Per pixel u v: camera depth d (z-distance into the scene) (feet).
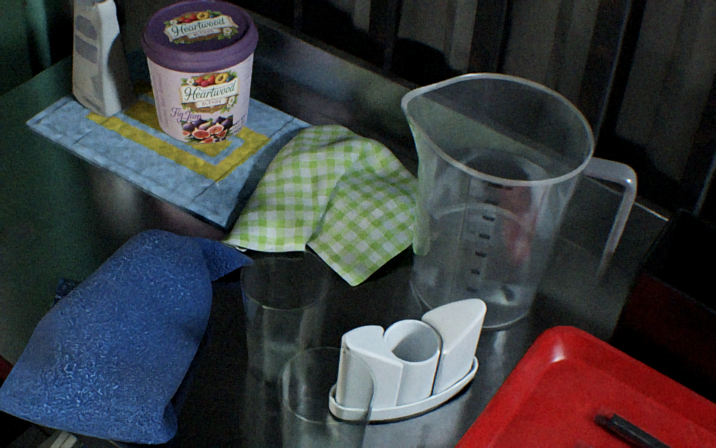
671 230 2.576
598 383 2.514
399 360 2.386
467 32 3.085
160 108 3.255
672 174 2.834
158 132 3.336
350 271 2.883
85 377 2.565
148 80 3.553
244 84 3.184
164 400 2.488
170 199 3.105
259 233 2.941
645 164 2.962
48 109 3.447
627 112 2.930
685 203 2.805
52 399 2.545
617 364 2.509
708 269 2.583
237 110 3.237
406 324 2.494
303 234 2.946
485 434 2.381
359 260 2.896
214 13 3.181
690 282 2.655
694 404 2.398
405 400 2.499
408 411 2.510
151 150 3.270
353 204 3.012
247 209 3.003
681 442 2.370
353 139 3.116
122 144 3.296
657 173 2.874
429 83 3.449
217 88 3.109
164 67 3.061
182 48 3.036
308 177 3.056
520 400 2.479
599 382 2.516
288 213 2.975
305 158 3.077
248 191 3.122
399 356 2.586
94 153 3.268
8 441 5.654
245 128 3.342
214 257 2.853
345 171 3.049
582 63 2.844
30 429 5.720
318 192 3.010
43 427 5.730
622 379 2.507
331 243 2.956
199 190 3.129
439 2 3.202
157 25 3.135
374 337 2.402
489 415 2.386
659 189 2.902
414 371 2.412
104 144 3.299
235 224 2.977
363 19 3.360
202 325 2.691
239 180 3.159
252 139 3.300
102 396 2.554
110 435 2.487
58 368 2.566
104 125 3.372
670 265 2.677
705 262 2.578
